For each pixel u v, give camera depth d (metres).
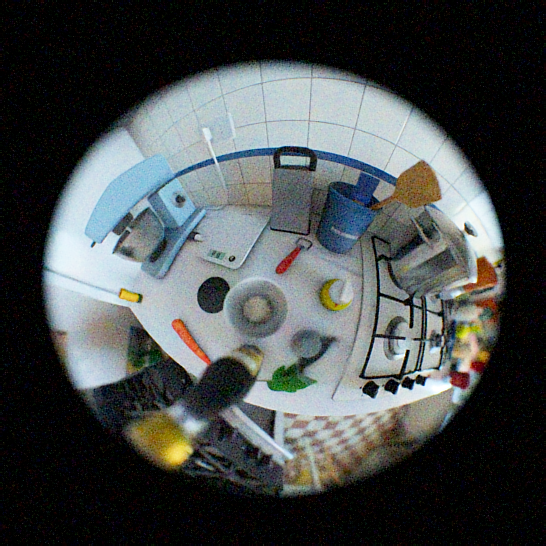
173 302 0.257
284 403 0.153
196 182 0.294
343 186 0.184
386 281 0.235
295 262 0.279
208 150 0.167
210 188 0.326
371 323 0.201
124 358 0.469
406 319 0.186
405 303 0.186
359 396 0.130
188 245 0.334
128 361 0.467
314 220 0.335
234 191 0.335
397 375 0.110
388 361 0.153
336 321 0.221
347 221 0.180
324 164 0.176
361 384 0.144
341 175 0.187
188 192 0.346
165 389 0.143
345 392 0.143
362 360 0.170
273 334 0.176
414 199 0.056
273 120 0.089
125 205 0.104
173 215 0.282
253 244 0.292
